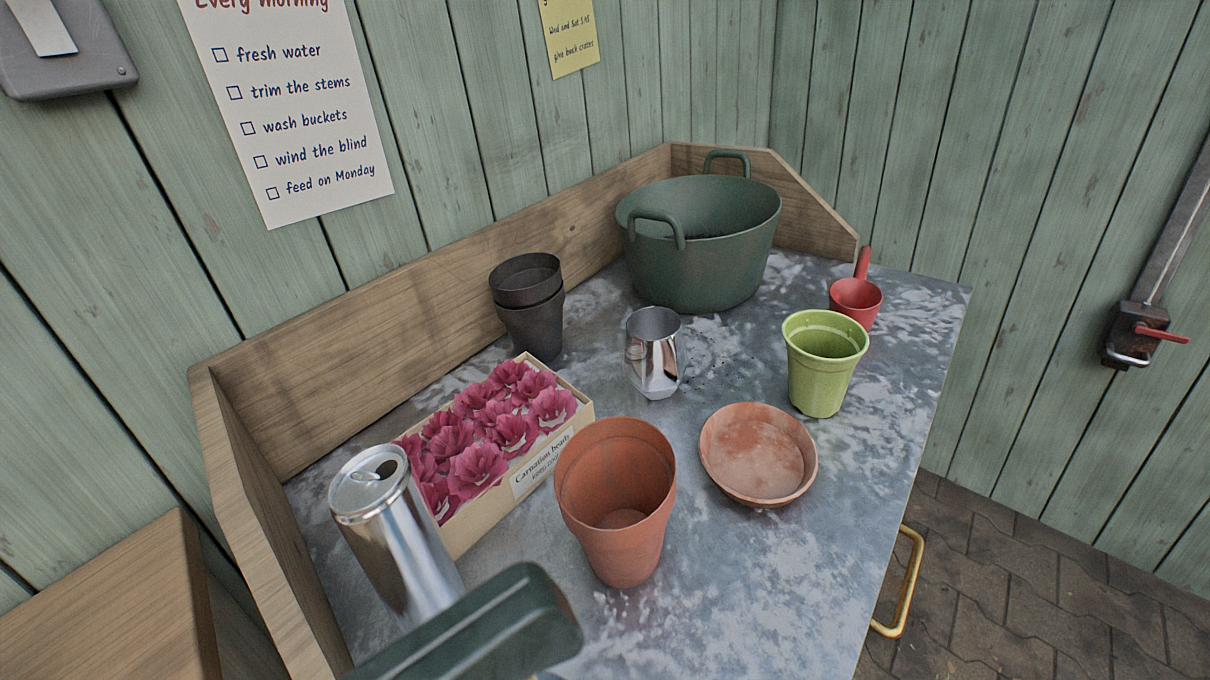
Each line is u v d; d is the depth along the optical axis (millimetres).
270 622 275
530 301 595
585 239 834
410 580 323
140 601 385
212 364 454
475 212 669
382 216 567
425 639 150
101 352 404
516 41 652
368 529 291
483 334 707
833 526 409
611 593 386
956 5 971
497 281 654
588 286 842
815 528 410
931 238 1178
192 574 408
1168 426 990
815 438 492
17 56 312
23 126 342
